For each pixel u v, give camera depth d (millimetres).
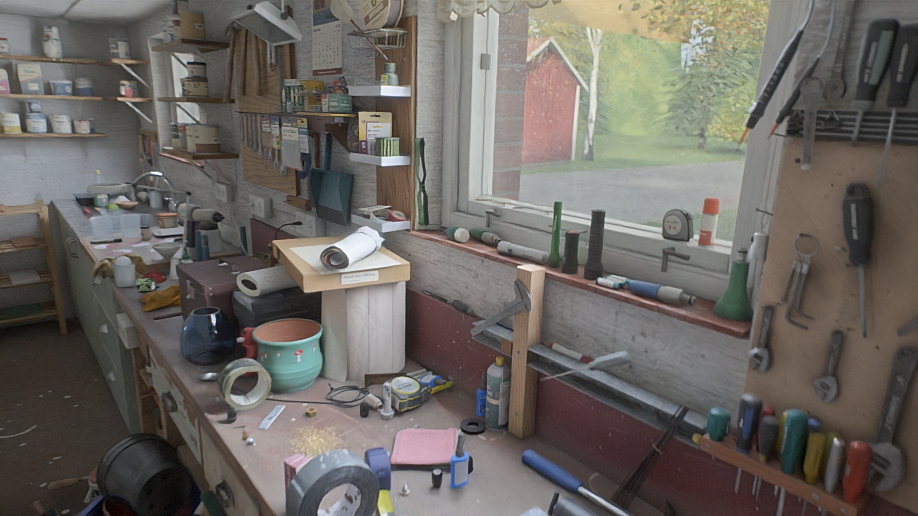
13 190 3994
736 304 955
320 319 1704
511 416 1316
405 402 1379
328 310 1530
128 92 3827
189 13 2469
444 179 1631
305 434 1298
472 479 1155
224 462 1309
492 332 1327
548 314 1267
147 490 1697
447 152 1603
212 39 2763
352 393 1490
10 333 4046
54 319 4309
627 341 1111
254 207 2523
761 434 856
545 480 1158
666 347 1045
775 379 879
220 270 1876
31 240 3946
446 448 1219
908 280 732
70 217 3532
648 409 1061
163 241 2971
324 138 1992
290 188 2225
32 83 3822
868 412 788
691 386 1017
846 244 780
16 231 4054
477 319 1432
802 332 839
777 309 862
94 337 3365
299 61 2060
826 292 807
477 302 1457
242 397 1428
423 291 1613
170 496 1714
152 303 2057
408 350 1711
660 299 1044
